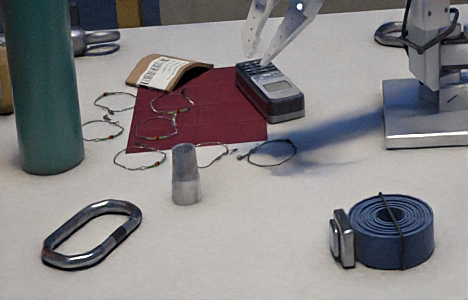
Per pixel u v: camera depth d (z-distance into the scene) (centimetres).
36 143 123.8
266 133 130.0
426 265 101.5
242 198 116.1
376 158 121.8
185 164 114.5
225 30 163.5
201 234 110.1
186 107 138.9
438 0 122.2
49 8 119.7
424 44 123.8
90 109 141.1
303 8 116.8
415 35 125.7
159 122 135.5
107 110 140.3
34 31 119.7
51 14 120.0
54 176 124.6
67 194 120.4
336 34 158.0
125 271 105.0
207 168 123.2
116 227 112.9
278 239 108.0
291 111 132.3
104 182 122.2
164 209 115.4
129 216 114.7
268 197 115.9
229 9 306.4
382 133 127.4
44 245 108.2
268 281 101.4
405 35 128.3
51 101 122.4
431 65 124.6
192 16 307.4
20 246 111.0
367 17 163.3
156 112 138.1
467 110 127.2
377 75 143.1
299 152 124.8
